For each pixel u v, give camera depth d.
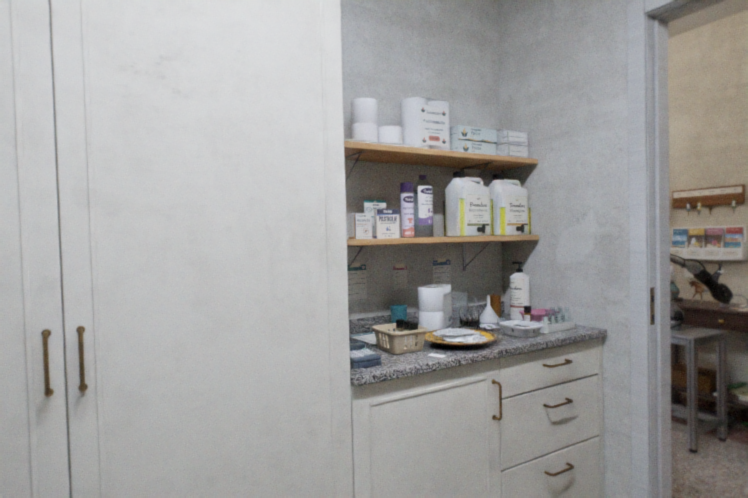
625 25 1.888
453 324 2.188
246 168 1.243
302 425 1.329
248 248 1.247
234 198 1.228
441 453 1.581
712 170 3.373
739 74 3.214
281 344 1.296
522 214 2.234
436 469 1.571
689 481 2.488
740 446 2.876
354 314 2.058
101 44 1.074
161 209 1.140
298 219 1.317
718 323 3.061
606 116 1.970
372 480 1.442
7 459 0.996
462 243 2.361
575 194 2.109
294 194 1.310
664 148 1.861
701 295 3.315
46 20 1.022
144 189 1.121
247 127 1.243
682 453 2.804
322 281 1.356
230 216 1.223
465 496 1.636
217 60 1.203
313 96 1.336
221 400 1.216
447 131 2.070
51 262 1.031
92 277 1.066
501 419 1.719
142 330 1.122
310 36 1.329
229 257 1.223
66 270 1.045
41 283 1.022
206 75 1.190
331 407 1.370
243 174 1.239
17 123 0.995
